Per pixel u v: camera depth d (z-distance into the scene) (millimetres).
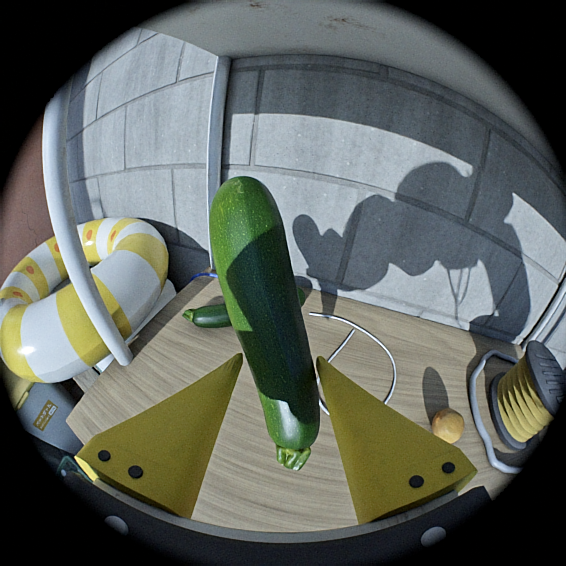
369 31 97
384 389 257
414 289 372
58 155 77
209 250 430
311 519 116
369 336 342
